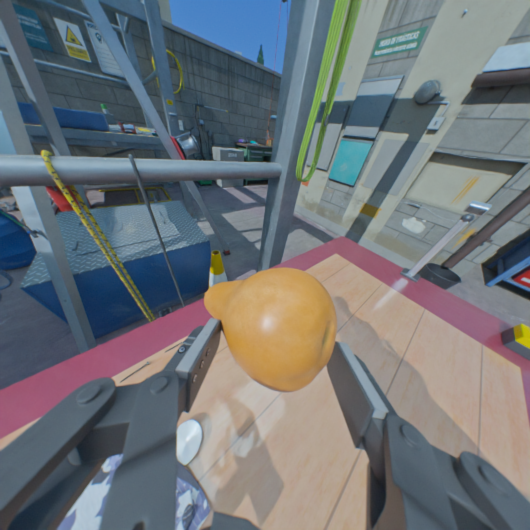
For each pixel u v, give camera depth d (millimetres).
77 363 298
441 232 1549
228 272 1516
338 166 2101
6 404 248
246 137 3907
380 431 55
